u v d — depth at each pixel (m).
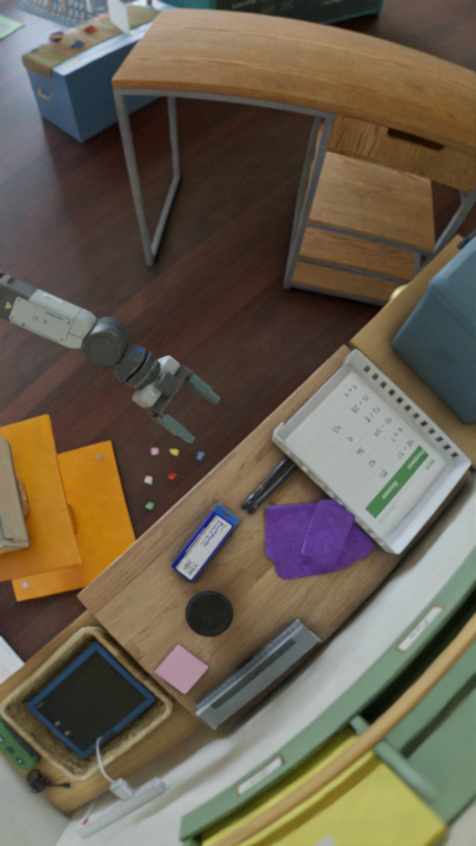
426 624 0.537
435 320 0.910
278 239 2.059
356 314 1.976
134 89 1.099
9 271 2.011
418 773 0.323
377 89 1.075
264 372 1.906
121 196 2.111
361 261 1.751
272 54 1.104
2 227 2.072
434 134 1.045
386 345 1.122
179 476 1.804
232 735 0.895
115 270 2.010
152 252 2.004
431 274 1.175
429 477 1.038
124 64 1.085
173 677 0.931
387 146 1.142
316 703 0.744
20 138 2.231
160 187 2.125
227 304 1.976
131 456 1.819
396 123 1.053
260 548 1.006
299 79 1.071
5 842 0.715
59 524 1.156
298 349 1.932
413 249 1.556
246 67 1.081
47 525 1.154
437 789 0.297
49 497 1.171
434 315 0.902
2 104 2.329
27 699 1.028
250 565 0.998
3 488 1.003
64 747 0.991
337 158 1.615
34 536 1.147
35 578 1.687
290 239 2.060
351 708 0.500
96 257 2.026
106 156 2.179
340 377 1.096
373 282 1.944
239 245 2.047
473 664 0.457
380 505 1.022
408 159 1.165
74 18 2.622
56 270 2.010
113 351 0.852
